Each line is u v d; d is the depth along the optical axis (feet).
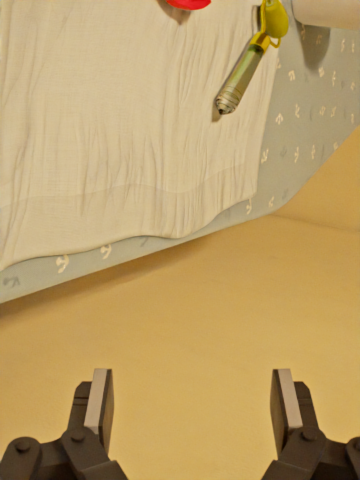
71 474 0.723
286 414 0.768
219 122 2.054
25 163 1.343
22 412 1.602
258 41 2.056
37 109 1.338
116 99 1.570
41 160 1.385
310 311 2.556
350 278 3.058
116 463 0.669
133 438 1.544
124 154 1.647
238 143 2.202
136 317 2.325
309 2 2.331
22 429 1.523
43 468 0.706
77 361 1.928
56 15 1.323
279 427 0.789
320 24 2.431
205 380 1.890
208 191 2.075
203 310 2.460
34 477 0.684
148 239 1.840
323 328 2.386
